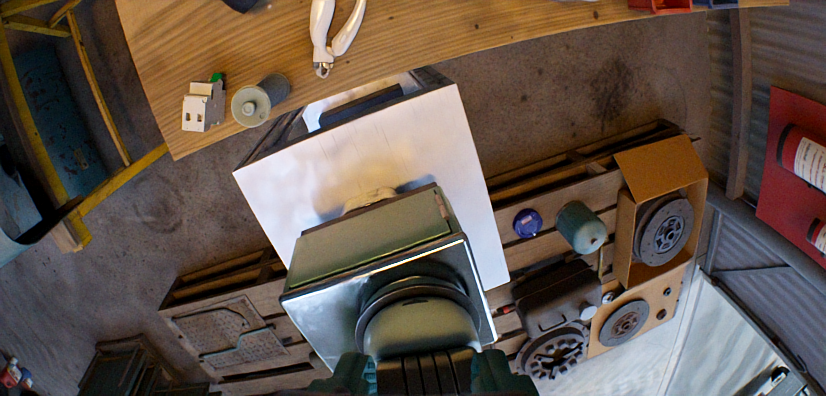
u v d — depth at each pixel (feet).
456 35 1.762
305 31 1.658
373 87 4.044
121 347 5.658
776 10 3.000
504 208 4.393
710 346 8.931
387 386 1.094
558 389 7.942
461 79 4.614
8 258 1.554
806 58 2.760
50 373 6.112
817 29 2.397
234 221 5.019
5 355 5.735
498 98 4.777
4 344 5.550
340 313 1.560
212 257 5.217
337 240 1.773
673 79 4.933
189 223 4.930
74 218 2.522
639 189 4.180
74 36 2.869
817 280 2.992
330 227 1.914
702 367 9.508
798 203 3.312
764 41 3.468
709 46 4.709
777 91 3.268
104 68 3.761
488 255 2.504
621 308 5.416
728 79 4.540
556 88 4.806
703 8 1.790
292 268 1.709
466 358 1.171
